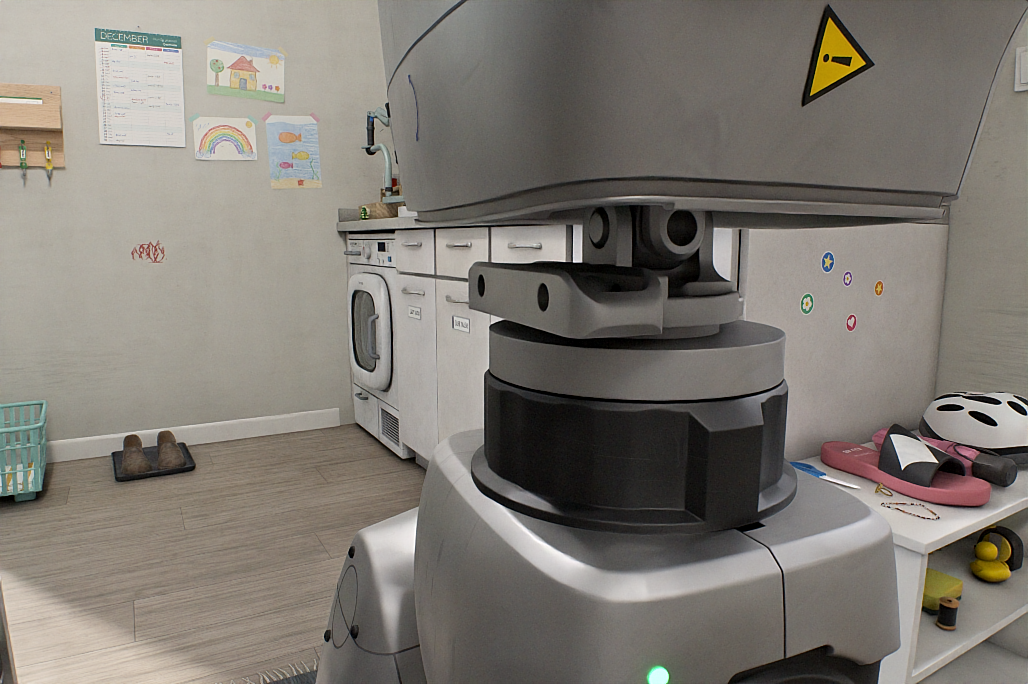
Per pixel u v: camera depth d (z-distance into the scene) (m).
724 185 0.129
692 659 0.140
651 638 0.137
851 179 0.136
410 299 2.321
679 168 0.121
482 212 0.154
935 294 1.369
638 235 0.186
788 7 0.115
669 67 0.112
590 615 0.138
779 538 0.156
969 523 0.904
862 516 0.168
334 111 2.916
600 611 0.137
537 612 0.146
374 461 2.598
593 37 0.111
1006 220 1.271
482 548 0.171
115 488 2.278
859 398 1.276
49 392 2.512
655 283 0.158
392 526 0.307
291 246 2.900
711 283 0.192
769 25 0.115
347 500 2.205
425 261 2.183
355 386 3.030
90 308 2.549
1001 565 1.143
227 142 2.718
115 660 1.326
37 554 1.775
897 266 1.287
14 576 1.651
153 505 2.137
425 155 0.172
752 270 1.084
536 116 0.122
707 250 0.195
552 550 0.152
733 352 0.163
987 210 1.300
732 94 0.118
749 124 0.122
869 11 0.120
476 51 0.134
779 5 0.114
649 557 0.148
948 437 1.175
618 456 0.162
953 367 1.382
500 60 0.127
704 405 0.161
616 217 0.183
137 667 1.307
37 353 2.477
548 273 0.160
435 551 0.197
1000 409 1.124
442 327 2.102
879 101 0.131
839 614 0.155
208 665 1.323
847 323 1.227
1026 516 1.231
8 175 2.360
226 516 2.062
